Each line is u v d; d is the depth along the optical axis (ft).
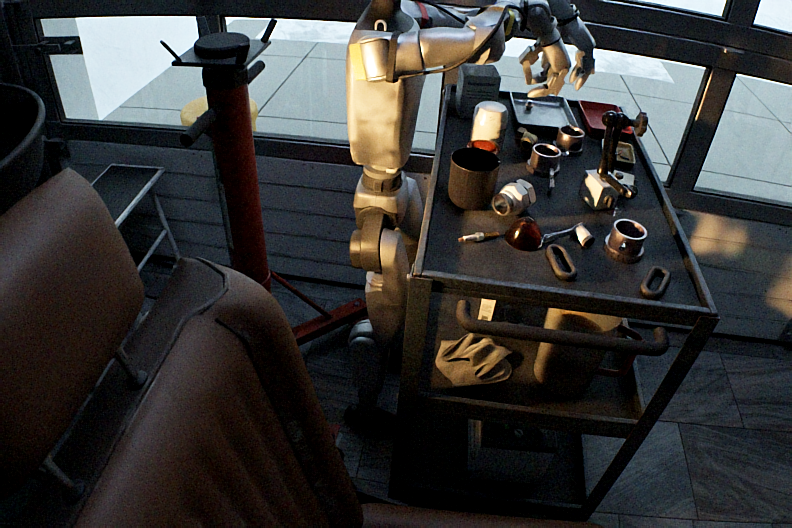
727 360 5.952
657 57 4.422
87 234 1.224
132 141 6.037
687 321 2.607
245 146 3.893
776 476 4.714
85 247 1.213
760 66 4.219
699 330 2.611
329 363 5.910
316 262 6.668
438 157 3.675
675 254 3.008
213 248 6.849
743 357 5.982
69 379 1.142
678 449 5.043
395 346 6.121
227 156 3.890
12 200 1.743
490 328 2.641
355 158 3.724
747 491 4.617
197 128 3.302
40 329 1.066
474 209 3.260
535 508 4.019
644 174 3.724
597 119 4.383
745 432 5.153
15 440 0.993
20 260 1.052
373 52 2.906
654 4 4.175
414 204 4.440
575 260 2.944
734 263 5.530
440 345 3.842
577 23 3.489
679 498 4.622
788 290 5.588
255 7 4.829
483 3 4.452
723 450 5.000
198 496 1.550
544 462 4.005
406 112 3.384
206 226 6.639
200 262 2.066
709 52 4.268
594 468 4.919
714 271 5.649
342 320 5.794
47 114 6.004
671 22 4.196
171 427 1.529
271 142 5.724
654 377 5.778
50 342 1.092
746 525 4.343
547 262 2.926
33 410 1.034
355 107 3.379
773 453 4.926
